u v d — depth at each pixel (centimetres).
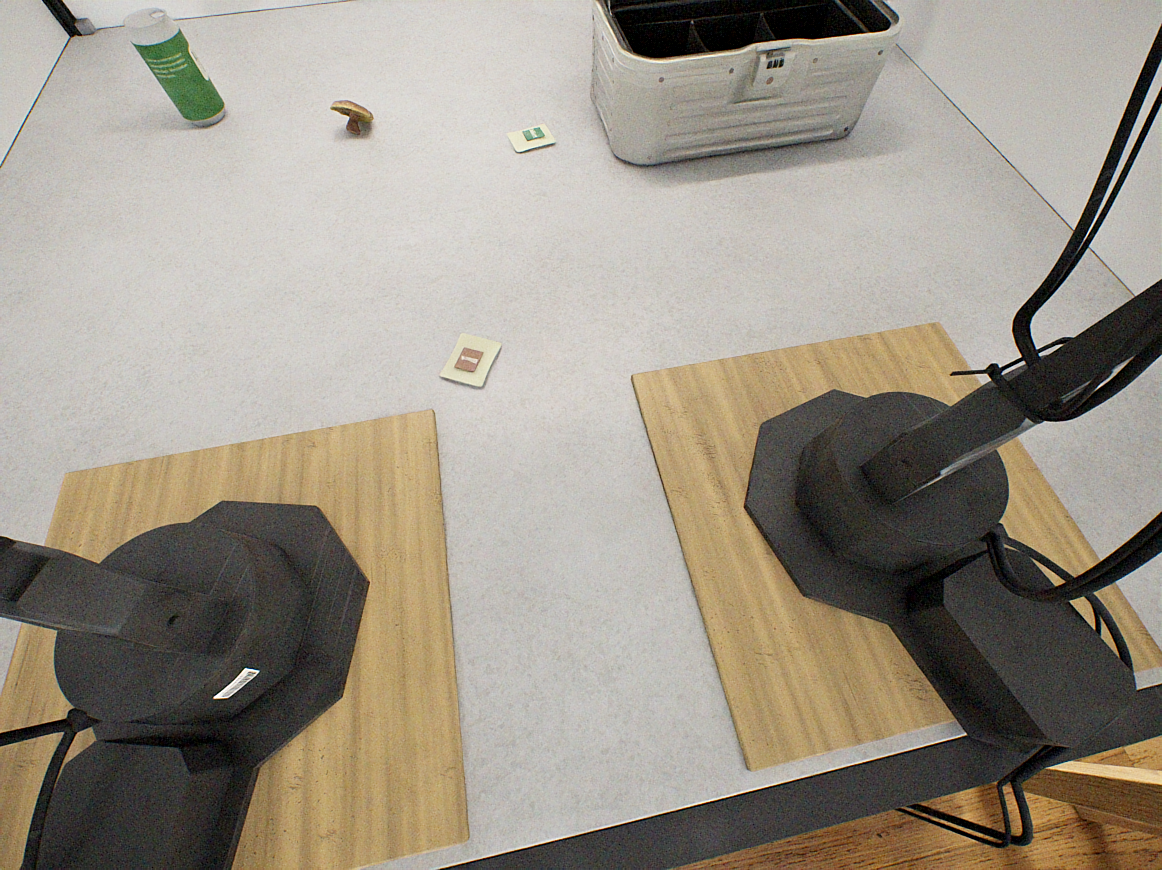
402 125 72.1
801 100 63.0
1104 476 46.2
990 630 34.3
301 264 59.4
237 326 55.1
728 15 66.2
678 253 59.8
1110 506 44.9
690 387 49.9
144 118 73.6
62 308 56.6
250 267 59.3
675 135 63.7
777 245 60.4
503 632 40.3
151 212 63.9
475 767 36.1
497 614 41.0
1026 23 62.2
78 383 51.8
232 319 55.6
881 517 35.2
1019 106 64.9
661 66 55.9
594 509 45.1
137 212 64.0
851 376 50.4
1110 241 57.8
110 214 63.8
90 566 24.4
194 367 52.6
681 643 39.9
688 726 37.2
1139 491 45.5
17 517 45.1
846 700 37.1
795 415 47.4
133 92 76.8
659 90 58.2
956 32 71.4
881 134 70.5
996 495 35.9
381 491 45.0
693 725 37.2
